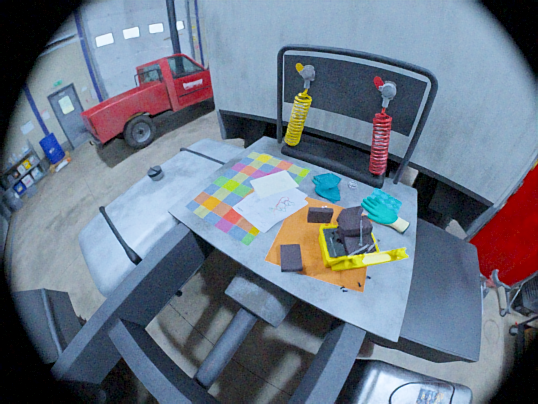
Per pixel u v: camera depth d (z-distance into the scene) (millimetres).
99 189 2440
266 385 985
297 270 618
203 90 3971
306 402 352
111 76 4006
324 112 1046
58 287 1204
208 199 863
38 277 1188
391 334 458
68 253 1543
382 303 534
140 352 430
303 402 360
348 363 426
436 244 837
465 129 635
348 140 1085
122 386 697
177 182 1018
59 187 2546
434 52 513
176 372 475
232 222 771
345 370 412
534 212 627
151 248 757
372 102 750
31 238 1567
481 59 390
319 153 1063
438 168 851
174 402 337
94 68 3315
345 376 399
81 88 3309
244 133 1813
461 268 719
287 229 750
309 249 688
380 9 507
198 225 757
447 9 341
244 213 801
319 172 1016
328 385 384
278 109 1059
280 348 1187
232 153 1225
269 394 937
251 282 740
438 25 417
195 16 5259
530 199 631
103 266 617
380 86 653
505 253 970
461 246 814
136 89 3576
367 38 640
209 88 4092
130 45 3941
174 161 1180
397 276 597
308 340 1228
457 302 601
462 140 676
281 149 1133
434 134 759
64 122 3316
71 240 1686
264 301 697
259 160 1081
